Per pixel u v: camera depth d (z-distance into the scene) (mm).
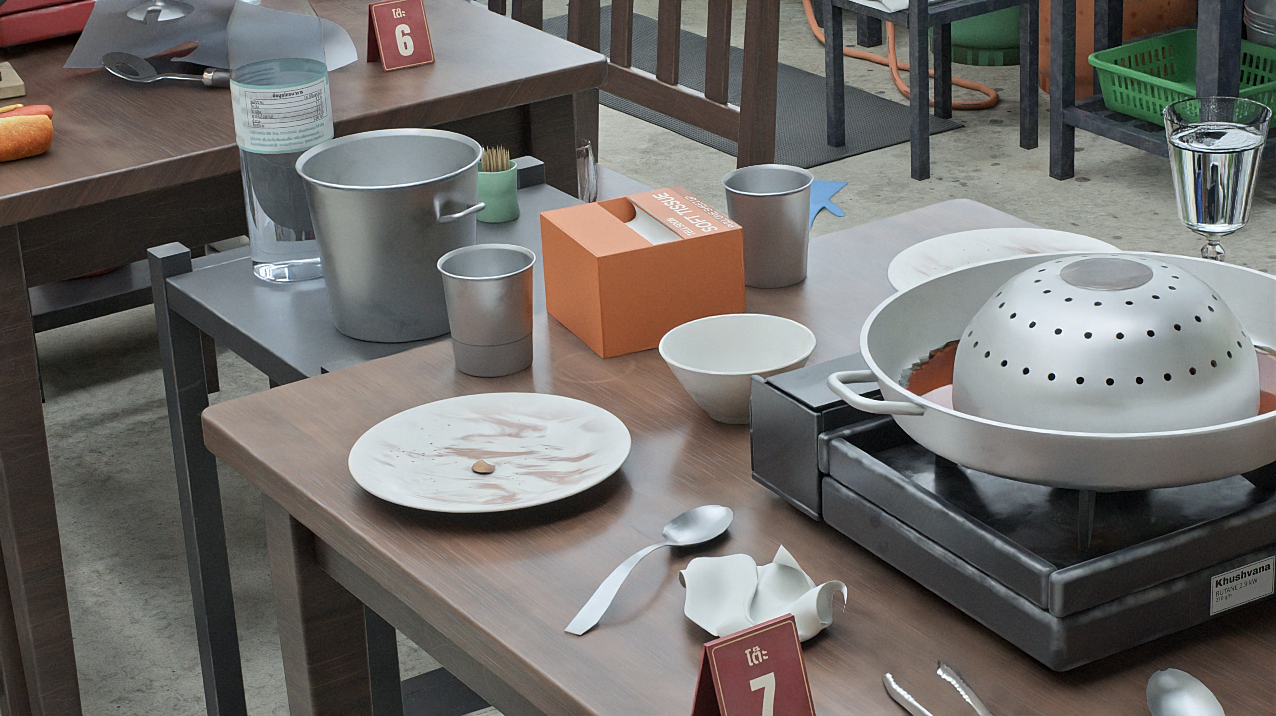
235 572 3459
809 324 2136
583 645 1664
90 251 2661
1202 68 4313
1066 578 1549
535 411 1969
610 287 2073
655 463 1907
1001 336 1644
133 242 2684
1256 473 1683
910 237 2308
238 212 2738
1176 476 1563
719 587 1697
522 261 2089
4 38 2980
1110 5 4874
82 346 4219
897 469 1740
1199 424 1609
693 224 2115
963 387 1667
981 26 5317
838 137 4923
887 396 1654
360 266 2303
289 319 2400
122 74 2851
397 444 1932
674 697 1598
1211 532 1597
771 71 3144
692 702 1592
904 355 1754
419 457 1925
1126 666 1604
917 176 4742
